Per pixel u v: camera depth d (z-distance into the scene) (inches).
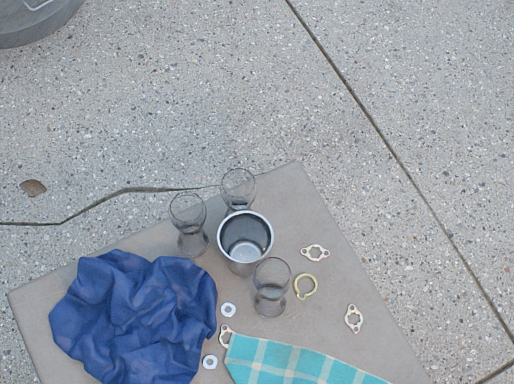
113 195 69.47
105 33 77.77
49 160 70.87
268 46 76.90
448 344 62.80
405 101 73.94
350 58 76.27
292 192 45.54
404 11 79.27
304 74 75.32
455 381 61.30
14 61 76.26
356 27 78.14
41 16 73.67
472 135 72.23
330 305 42.34
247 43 77.07
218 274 43.18
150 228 44.50
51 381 40.22
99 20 78.60
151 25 78.20
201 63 75.91
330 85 74.73
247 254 43.47
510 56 76.76
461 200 69.02
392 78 75.19
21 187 69.19
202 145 71.58
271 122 72.74
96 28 78.10
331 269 43.32
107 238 67.26
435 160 70.93
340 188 69.56
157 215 68.30
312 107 73.54
